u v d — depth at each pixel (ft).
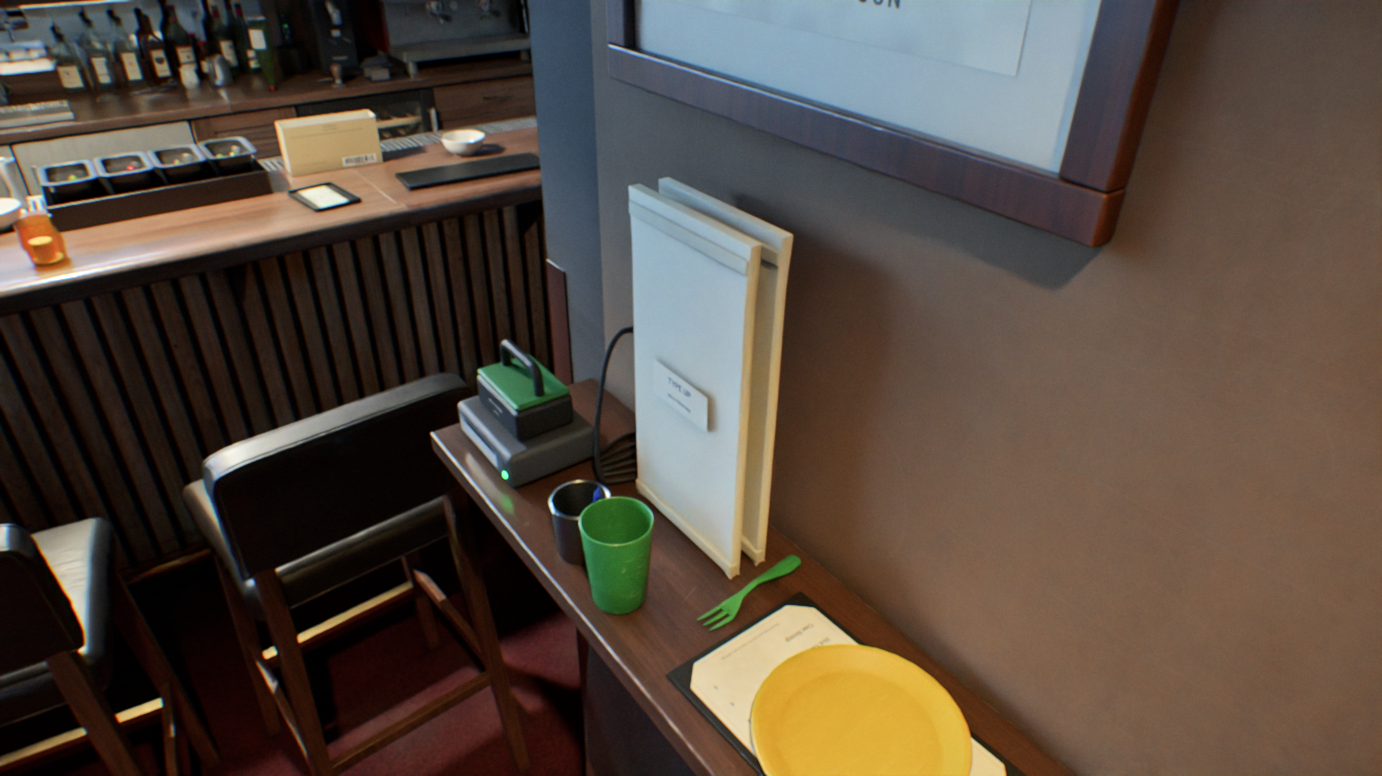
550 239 3.906
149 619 7.654
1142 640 1.989
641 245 2.710
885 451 2.510
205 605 7.807
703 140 2.760
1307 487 1.592
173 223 6.329
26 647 3.852
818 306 2.554
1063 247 1.848
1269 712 1.788
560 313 4.048
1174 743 2.003
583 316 3.872
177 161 6.759
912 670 2.488
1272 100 1.448
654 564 2.942
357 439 4.296
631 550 2.582
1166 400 1.765
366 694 7.012
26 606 3.721
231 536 4.198
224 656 7.317
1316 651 1.670
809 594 2.833
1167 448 1.795
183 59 12.236
